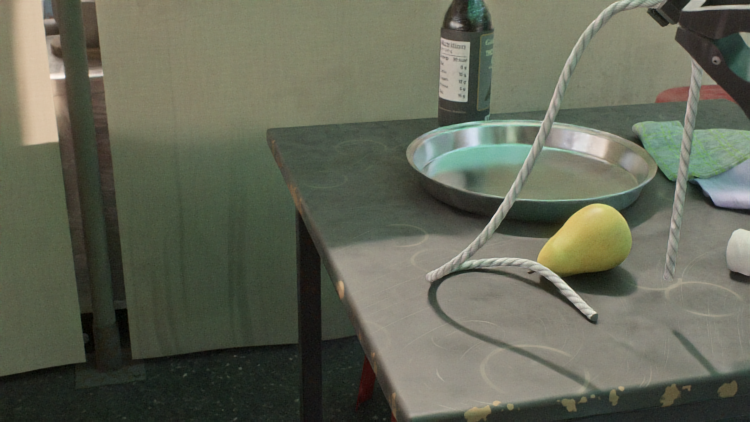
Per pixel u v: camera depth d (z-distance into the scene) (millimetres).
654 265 961
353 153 1276
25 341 2069
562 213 1046
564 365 783
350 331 2244
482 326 842
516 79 2125
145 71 1902
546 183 1166
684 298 894
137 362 2179
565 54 2132
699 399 774
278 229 2102
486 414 726
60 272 2042
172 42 1889
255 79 1965
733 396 783
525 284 919
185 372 2151
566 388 751
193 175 2007
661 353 801
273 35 1942
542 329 838
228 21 1903
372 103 2055
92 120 1935
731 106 1502
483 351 802
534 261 967
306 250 1398
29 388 2086
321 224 1051
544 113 1458
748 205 1088
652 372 774
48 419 1979
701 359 793
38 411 2005
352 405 2035
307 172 1206
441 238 1019
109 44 1874
